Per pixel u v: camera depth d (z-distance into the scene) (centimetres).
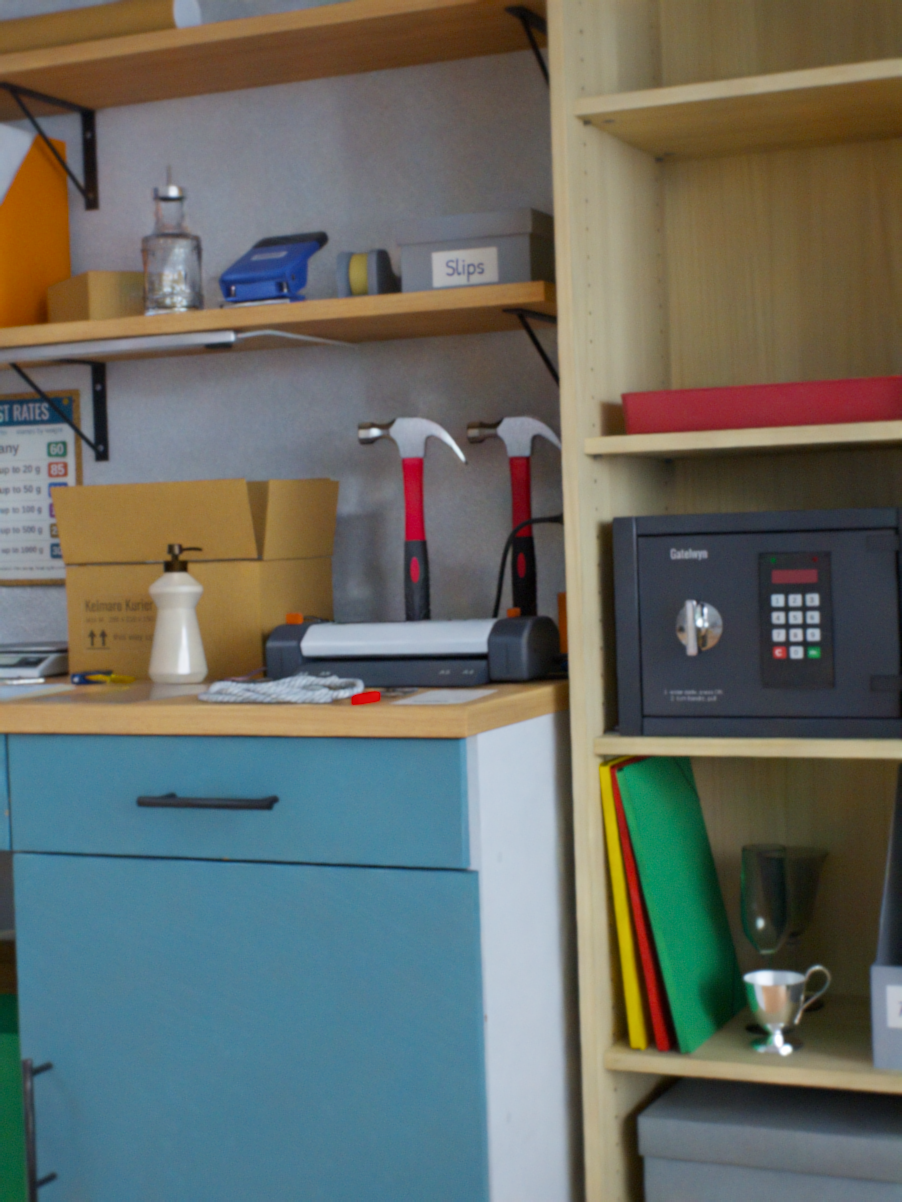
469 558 270.9
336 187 276.6
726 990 239.7
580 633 222.8
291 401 280.8
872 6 243.4
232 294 258.3
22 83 273.2
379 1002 210.2
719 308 252.6
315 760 212.0
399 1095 209.7
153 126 288.0
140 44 258.0
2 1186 242.6
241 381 283.9
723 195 251.8
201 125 284.8
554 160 221.7
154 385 289.7
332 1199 213.4
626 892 227.0
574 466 222.3
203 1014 218.9
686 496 255.4
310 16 248.0
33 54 264.6
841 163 245.7
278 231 280.5
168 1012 220.7
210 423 286.2
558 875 227.6
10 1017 262.1
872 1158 216.5
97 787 223.2
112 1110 224.2
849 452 246.8
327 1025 212.8
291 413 280.9
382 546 276.1
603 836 227.7
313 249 258.8
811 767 250.3
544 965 223.0
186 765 218.5
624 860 227.6
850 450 243.5
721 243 252.2
